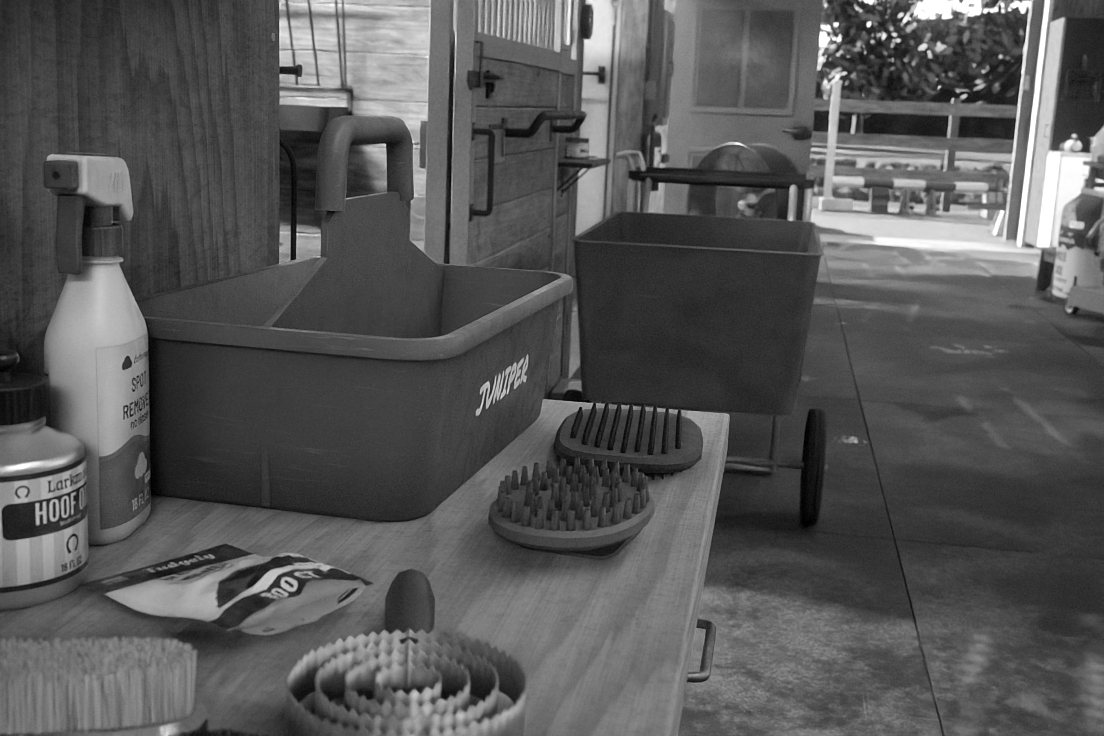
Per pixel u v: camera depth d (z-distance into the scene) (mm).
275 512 923
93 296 824
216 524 892
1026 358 6617
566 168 5278
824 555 3555
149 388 919
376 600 771
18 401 733
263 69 1252
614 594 796
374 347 860
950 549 3652
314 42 5278
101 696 565
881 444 4775
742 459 3820
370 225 1056
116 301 833
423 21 5374
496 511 841
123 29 987
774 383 3416
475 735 574
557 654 706
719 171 5961
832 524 3824
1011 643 3020
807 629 3044
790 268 3331
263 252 1284
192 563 801
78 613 735
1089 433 5084
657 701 656
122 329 832
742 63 9231
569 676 680
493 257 3708
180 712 582
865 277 9601
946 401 5542
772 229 4295
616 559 857
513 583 807
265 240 1287
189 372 907
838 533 3745
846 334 7105
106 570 801
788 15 9120
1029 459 4656
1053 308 8412
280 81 5518
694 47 9262
